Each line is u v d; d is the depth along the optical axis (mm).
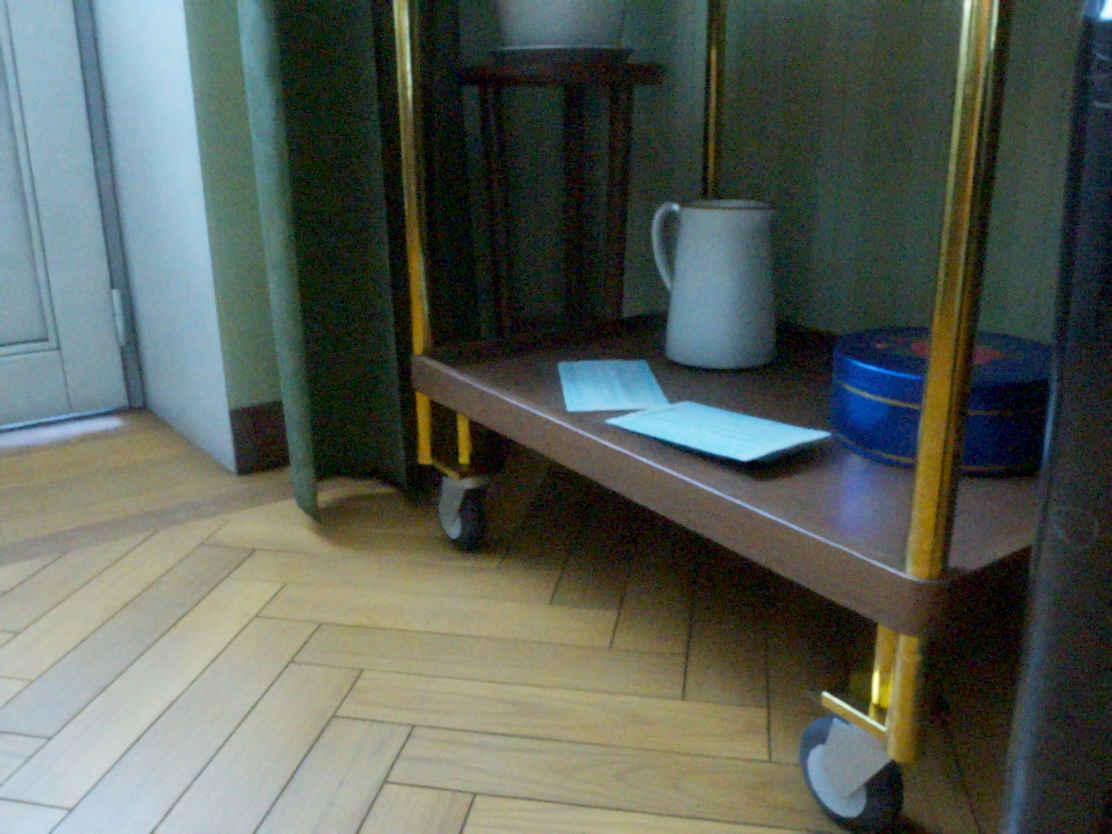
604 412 897
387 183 1158
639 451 732
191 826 663
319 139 1114
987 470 731
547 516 1165
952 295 484
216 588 996
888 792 615
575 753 738
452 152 1185
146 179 1368
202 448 1405
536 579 1011
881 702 603
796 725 768
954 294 484
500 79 1149
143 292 1488
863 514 670
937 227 1037
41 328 1491
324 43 1084
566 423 798
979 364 763
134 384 1590
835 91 1114
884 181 1081
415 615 941
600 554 1065
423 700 806
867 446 773
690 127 1322
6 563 1054
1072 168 329
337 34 1077
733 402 923
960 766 716
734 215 989
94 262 1494
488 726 771
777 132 1196
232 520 1163
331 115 1108
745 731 761
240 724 778
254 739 757
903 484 721
